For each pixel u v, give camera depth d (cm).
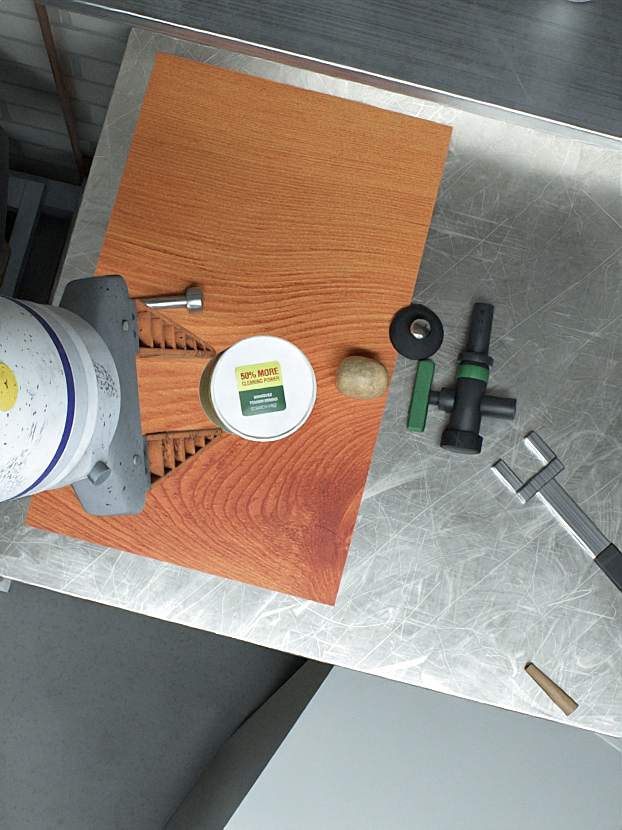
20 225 188.0
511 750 151.5
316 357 140.4
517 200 142.5
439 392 138.5
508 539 138.2
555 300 141.2
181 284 141.3
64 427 68.5
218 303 141.1
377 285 141.3
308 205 142.3
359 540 138.2
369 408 139.7
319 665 166.4
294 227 142.0
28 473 67.8
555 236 142.0
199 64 144.2
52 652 226.0
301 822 143.4
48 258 234.1
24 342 66.3
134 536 138.2
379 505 138.7
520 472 139.0
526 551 138.0
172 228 142.1
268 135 143.3
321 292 141.2
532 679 136.5
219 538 138.1
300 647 136.9
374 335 140.6
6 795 223.1
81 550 138.2
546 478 138.2
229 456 139.1
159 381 140.1
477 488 138.8
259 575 137.7
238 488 138.7
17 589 227.2
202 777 216.1
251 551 138.0
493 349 140.6
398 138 143.2
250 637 137.1
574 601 137.4
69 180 211.0
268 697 225.0
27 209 188.3
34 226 189.1
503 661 136.7
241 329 140.7
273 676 225.4
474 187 142.7
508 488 138.8
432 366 139.1
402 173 142.7
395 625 137.2
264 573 137.7
